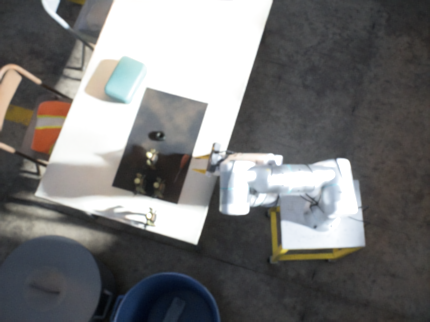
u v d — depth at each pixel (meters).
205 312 2.810
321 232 2.184
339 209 1.784
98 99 2.378
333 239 2.175
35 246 2.336
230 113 2.351
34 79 2.547
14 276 2.294
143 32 2.474
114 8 2.514
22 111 3.163
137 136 2.321
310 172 1.788
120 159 2.295
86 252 2.333
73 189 2.259
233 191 1.709
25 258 2.318
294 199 2.226
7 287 2.283
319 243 2.171
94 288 2.284
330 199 1.807
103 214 2.226
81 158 2.299
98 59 2.436
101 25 2.768
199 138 2.319
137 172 2.274
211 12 2.501
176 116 2.346
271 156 1.996
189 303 2.824
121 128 2.337
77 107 2.368
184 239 2.191
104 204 2.238
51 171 2.283
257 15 2.493
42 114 2.625
